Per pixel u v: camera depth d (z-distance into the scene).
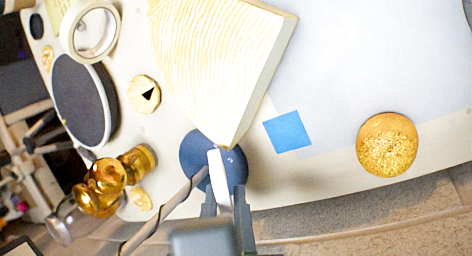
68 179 1.945
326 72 0.270
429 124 0.239
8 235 1.324
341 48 0.254
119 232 0.591
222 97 0.261
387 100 0.251
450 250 0.169
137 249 0.463
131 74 0.396
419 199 0.249
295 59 0.280
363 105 0.265
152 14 0.262
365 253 0.227
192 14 0.241
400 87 0.240
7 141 0.897
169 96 0.378
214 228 0.082
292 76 0.288
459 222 0.187
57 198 1.050
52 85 0.451
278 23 0.210
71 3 0.396
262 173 0.357
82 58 0.333
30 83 1.477
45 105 1.123
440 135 0.237
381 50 0.237
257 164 0.355
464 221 0.184
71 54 0.310
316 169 0.319
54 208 1.013
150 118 0.412
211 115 0.276
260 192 0.371
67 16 0.287
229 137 0.276
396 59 0.233
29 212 1.186
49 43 0.480
